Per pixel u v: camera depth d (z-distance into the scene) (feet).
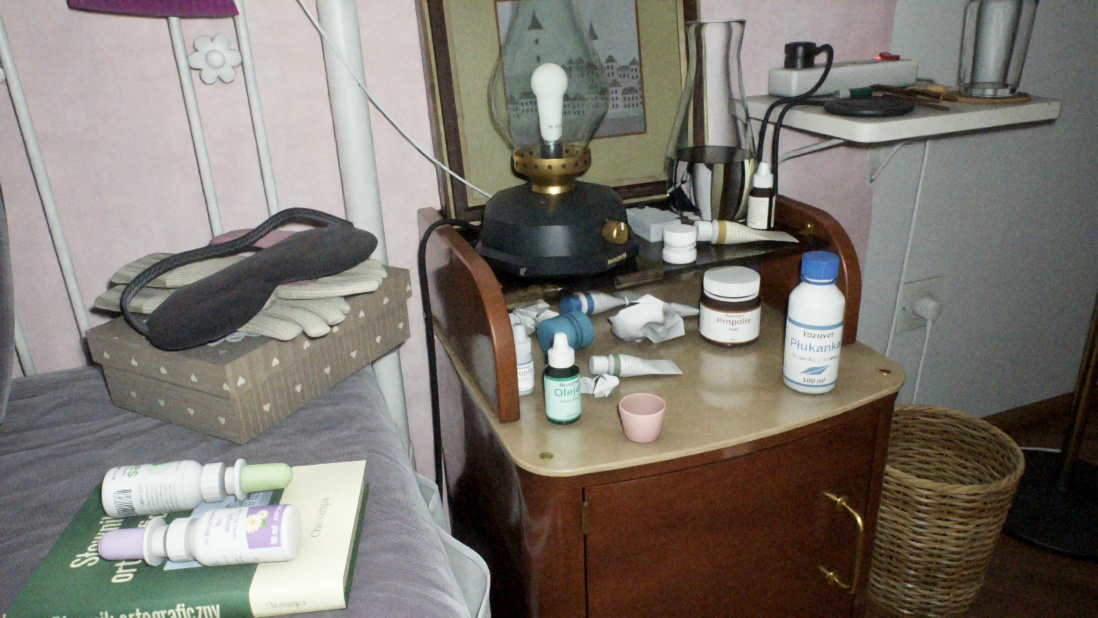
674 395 2.383
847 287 2.569
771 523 2.343
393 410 3.047
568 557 2.172
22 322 2.676
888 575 3.386
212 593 1.372
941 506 3.114
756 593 2.426
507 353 2.197
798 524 2.397
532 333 2.848
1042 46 3.893
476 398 2.424
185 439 1.993
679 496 2.182
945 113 2.788
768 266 2.954
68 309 2.713
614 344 2.733
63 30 2.439
